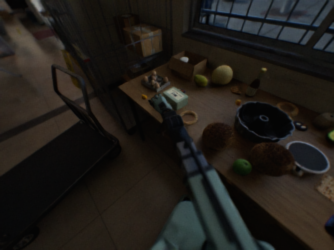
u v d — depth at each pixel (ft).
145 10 4.435
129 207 3.987
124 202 4.078
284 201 1.656
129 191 4.271
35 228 3.480
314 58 2.405
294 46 2.568
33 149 5.478
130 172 4.663
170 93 2.782
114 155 4.893
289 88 2.703
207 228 1.053
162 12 3.974
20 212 3.201
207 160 2.046
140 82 3.504
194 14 3.612
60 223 3.820
